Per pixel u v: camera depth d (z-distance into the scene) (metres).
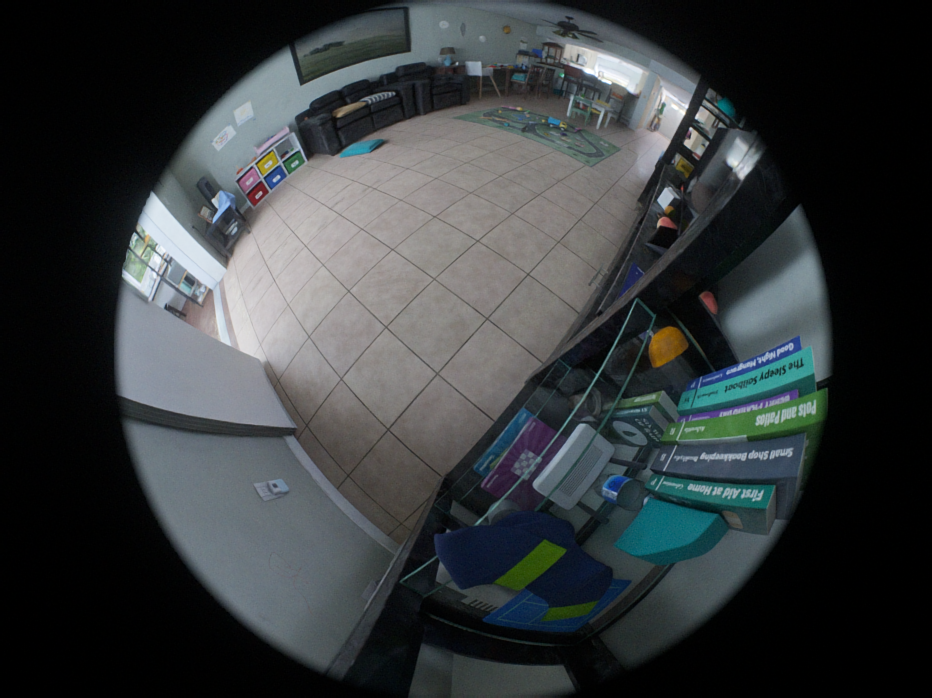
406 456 0.891
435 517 0.424
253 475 0.441
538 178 1.352
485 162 1.395
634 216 1.312
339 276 1.105
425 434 0.918
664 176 0.727
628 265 0.494
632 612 0.115
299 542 0.378
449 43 0.931
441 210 1.226
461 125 1.660
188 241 0.540
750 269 0.311
